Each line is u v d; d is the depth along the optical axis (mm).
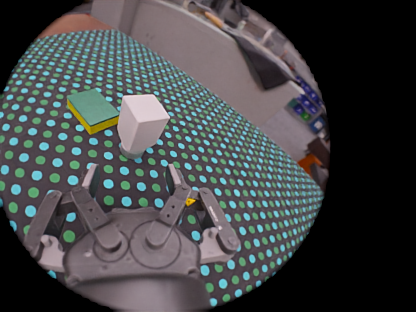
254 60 533
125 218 100
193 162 280
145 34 748
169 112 344
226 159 319
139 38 781
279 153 430
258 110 641
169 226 89
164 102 361
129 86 349
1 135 178
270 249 226
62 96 261
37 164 180
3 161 163
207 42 610
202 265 180
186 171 262
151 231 85
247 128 439
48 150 197
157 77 423
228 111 457
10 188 151
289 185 355
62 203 108
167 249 83
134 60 439
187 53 687
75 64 331
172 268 74
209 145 326
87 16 581
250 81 598
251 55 531
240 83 627
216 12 1298
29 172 171
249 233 232
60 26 442
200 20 574
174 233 93
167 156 266
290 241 250
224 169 299
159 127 186
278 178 352
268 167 363
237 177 299
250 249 215
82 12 1508
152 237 81
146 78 398
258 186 307
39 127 210
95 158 216
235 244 87
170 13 619
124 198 198
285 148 2173
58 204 104
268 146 427
